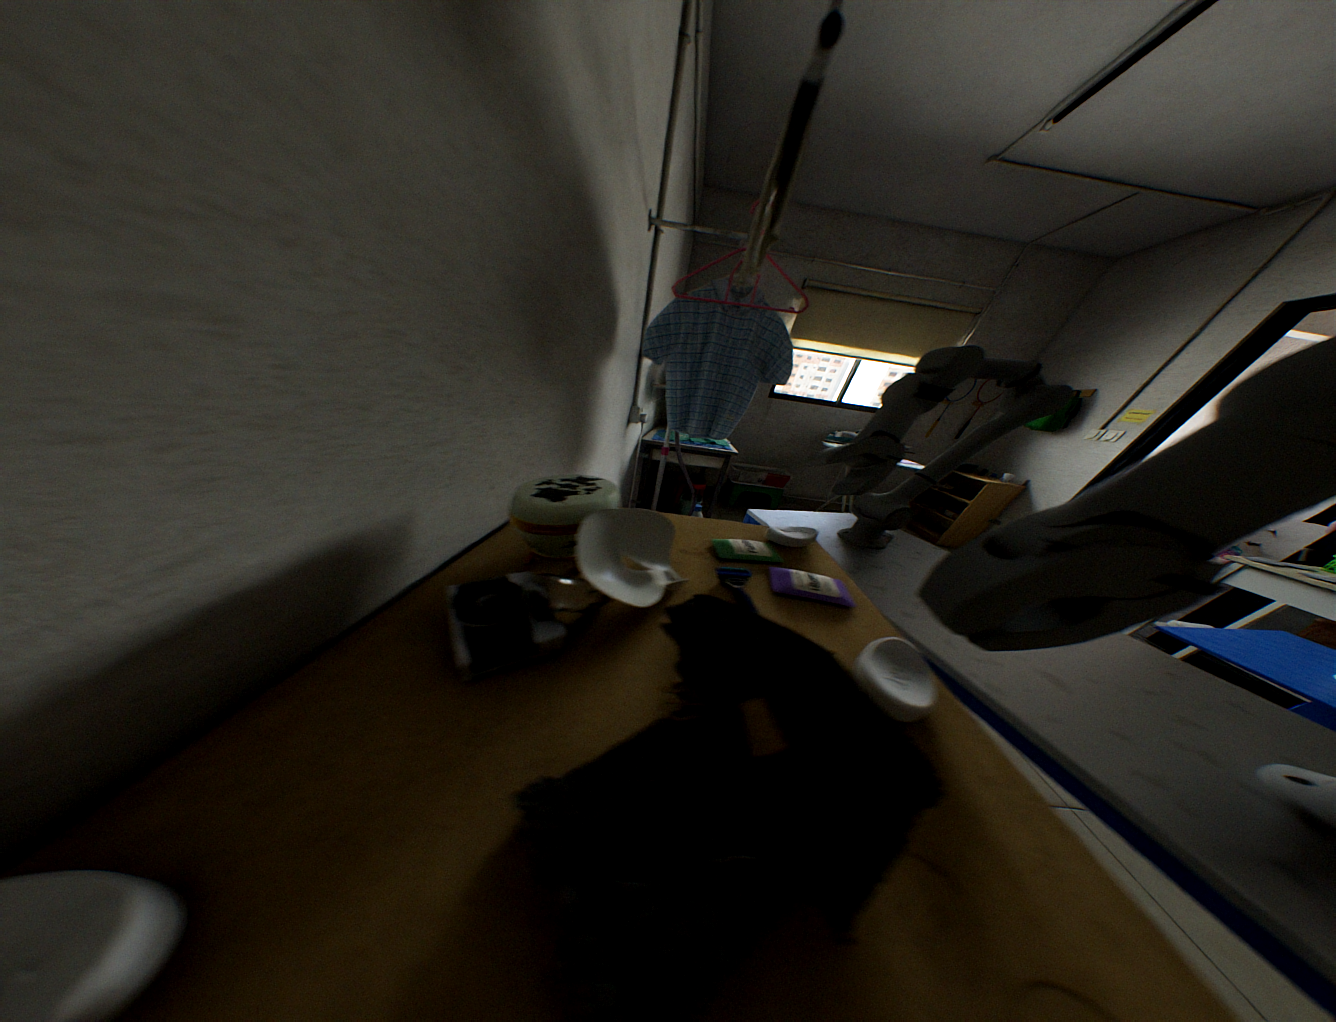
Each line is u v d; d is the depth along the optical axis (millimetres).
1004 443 2715
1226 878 218
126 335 135
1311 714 808
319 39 172
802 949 136
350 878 137
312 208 185
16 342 114
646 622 315
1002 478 2523
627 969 106
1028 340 2536
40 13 106
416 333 270
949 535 2748
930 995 129
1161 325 1937
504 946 126
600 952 108
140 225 132
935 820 188
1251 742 334
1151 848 246
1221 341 1698
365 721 196
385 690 215
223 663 192
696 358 1004
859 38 1179
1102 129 1377
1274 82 1129
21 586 125
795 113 462
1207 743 324
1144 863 784
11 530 120
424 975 118
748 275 2369
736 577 406
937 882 162
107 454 137
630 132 641
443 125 252
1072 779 286
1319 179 1457
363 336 228
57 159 114
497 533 445
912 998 128
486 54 276
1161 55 1101
